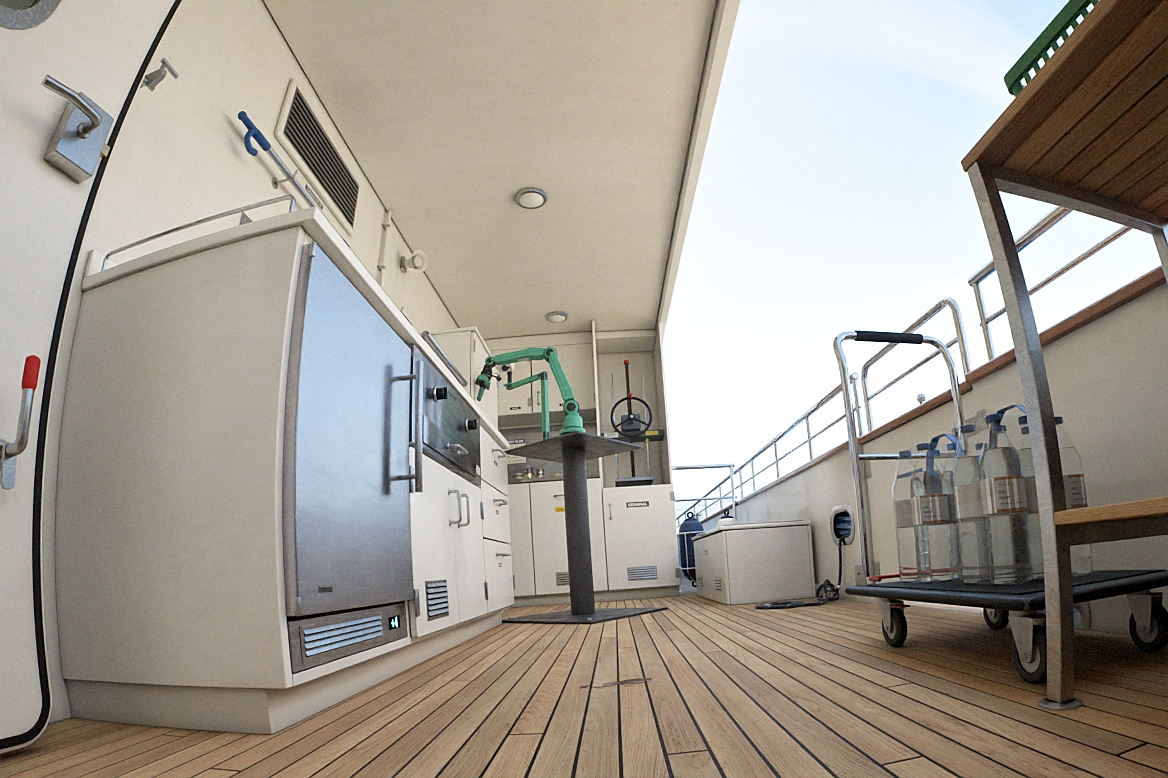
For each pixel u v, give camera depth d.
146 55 0.596
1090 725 0.544
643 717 0.862
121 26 0.506
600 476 4.119
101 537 0.726
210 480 0.755
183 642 0.734
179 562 0.741
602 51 1.661
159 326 0.757
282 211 1.516
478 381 2.849
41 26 0.340
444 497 1.657
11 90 0.343
